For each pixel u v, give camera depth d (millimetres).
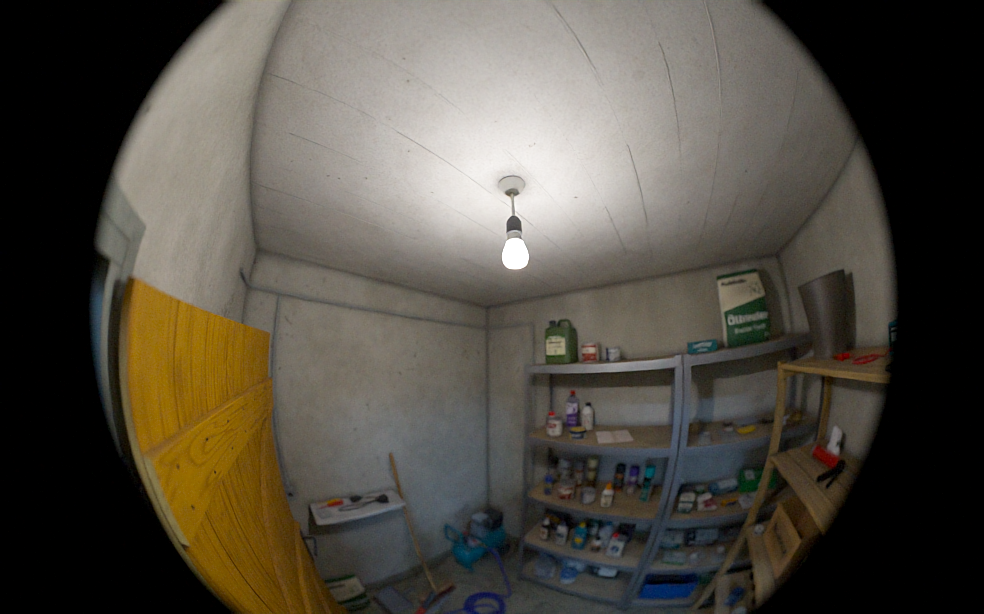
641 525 872
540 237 869
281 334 835
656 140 355
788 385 508
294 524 411
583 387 1443
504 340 1941
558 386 1562
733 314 743
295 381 851
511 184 547
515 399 1766
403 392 1352
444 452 1488
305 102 233
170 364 76
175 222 89
